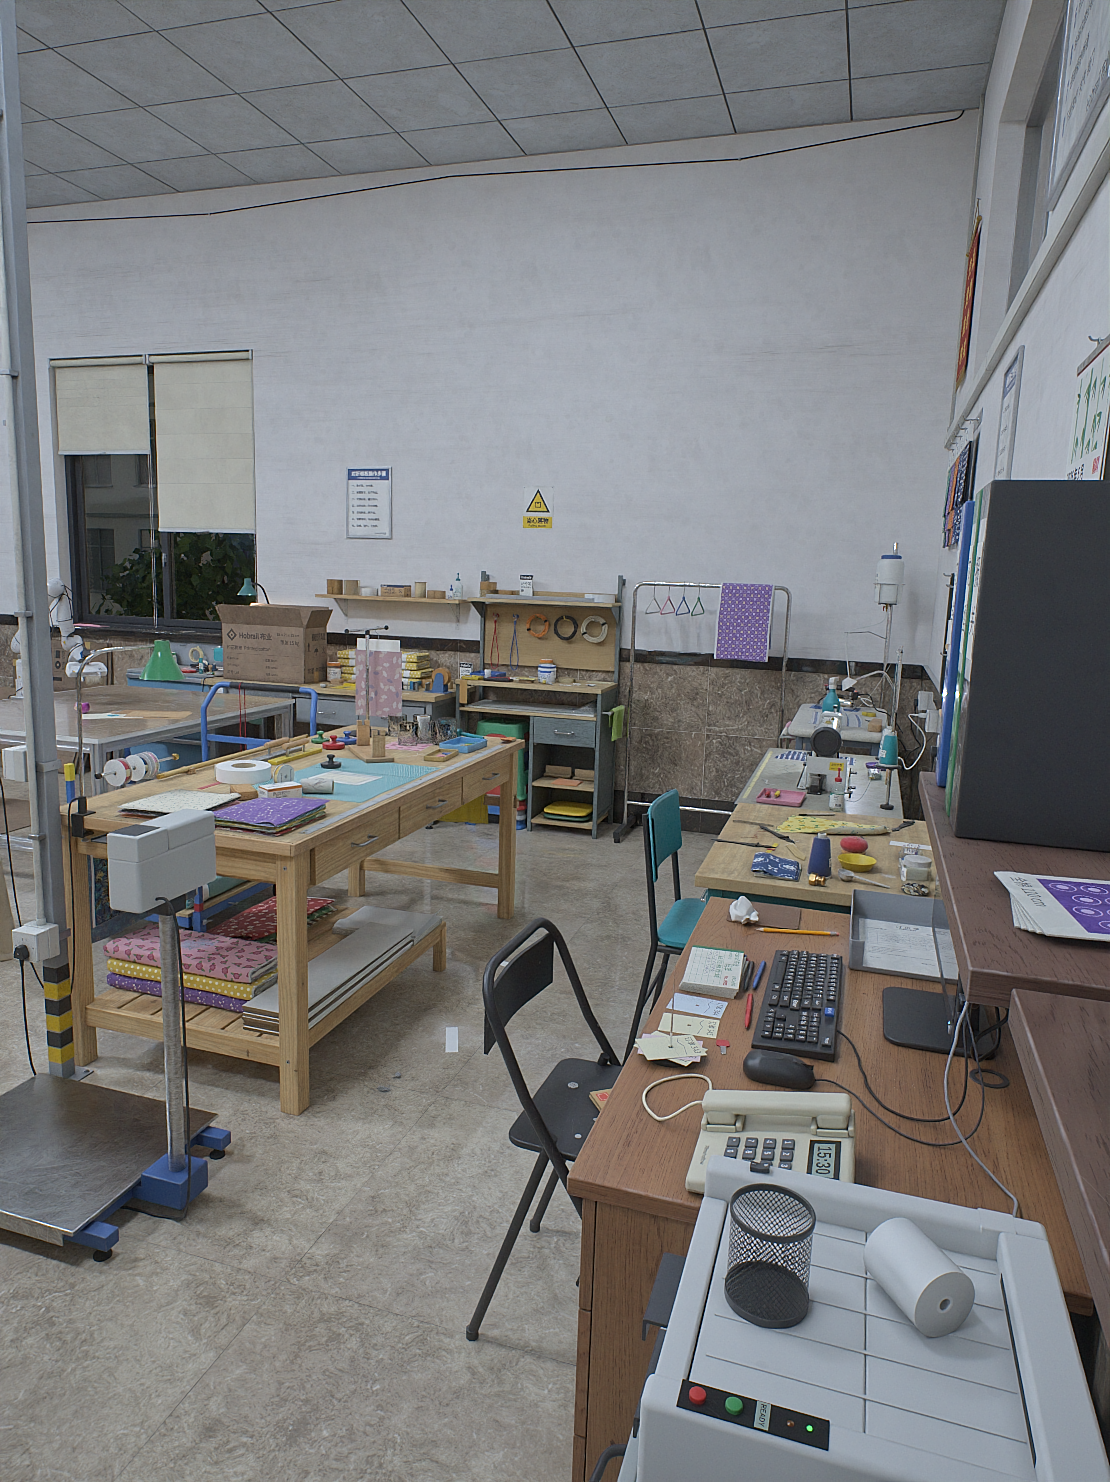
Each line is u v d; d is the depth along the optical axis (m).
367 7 4.145
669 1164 1.295
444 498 6.046
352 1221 2.282
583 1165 1.287
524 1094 1.798
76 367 6.790
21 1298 2.013
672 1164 1.295
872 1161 1.316
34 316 6.788
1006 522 0.795
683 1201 1.220
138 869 2.042
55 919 2.762
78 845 2.831
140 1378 1.826
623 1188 1.242
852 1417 0.824
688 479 5.567
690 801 5.825
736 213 5.273
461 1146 2.592
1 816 5.691
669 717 5.792
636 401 5.591
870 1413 0.829
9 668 7.314
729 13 4.104
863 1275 0.991
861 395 5.217
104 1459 1.660
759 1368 0.870
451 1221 2.293
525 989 2.048
